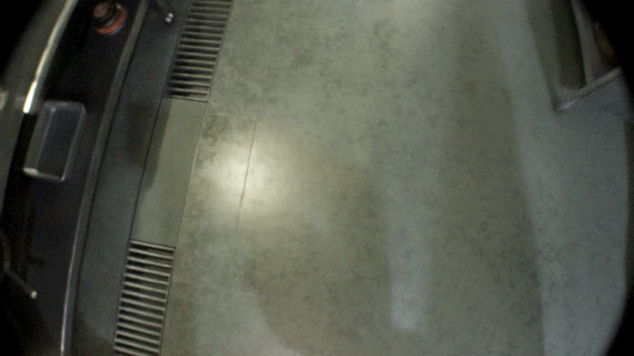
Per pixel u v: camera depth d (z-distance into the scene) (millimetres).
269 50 1067
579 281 962
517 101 1044
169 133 1030
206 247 981
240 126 1032
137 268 973
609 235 981
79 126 826
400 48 1068
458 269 971
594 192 1002
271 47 1069
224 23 1086
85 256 976
